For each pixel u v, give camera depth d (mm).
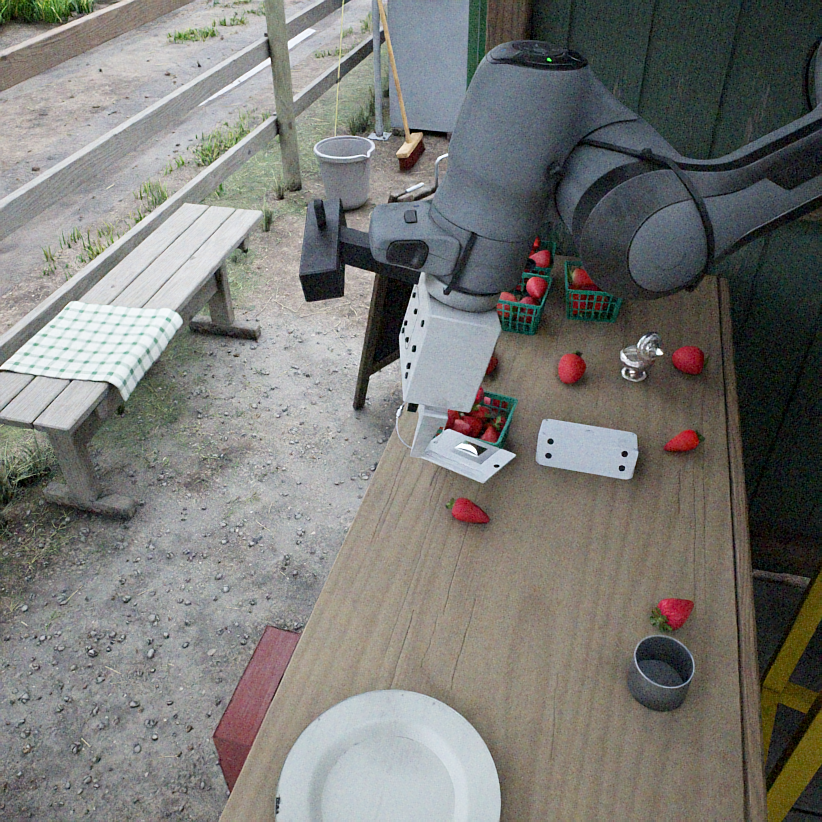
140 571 2053
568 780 735
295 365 2765
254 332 2875
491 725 779
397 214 619
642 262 510
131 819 1558
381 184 3998
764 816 706
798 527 1884
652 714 787
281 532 2163
